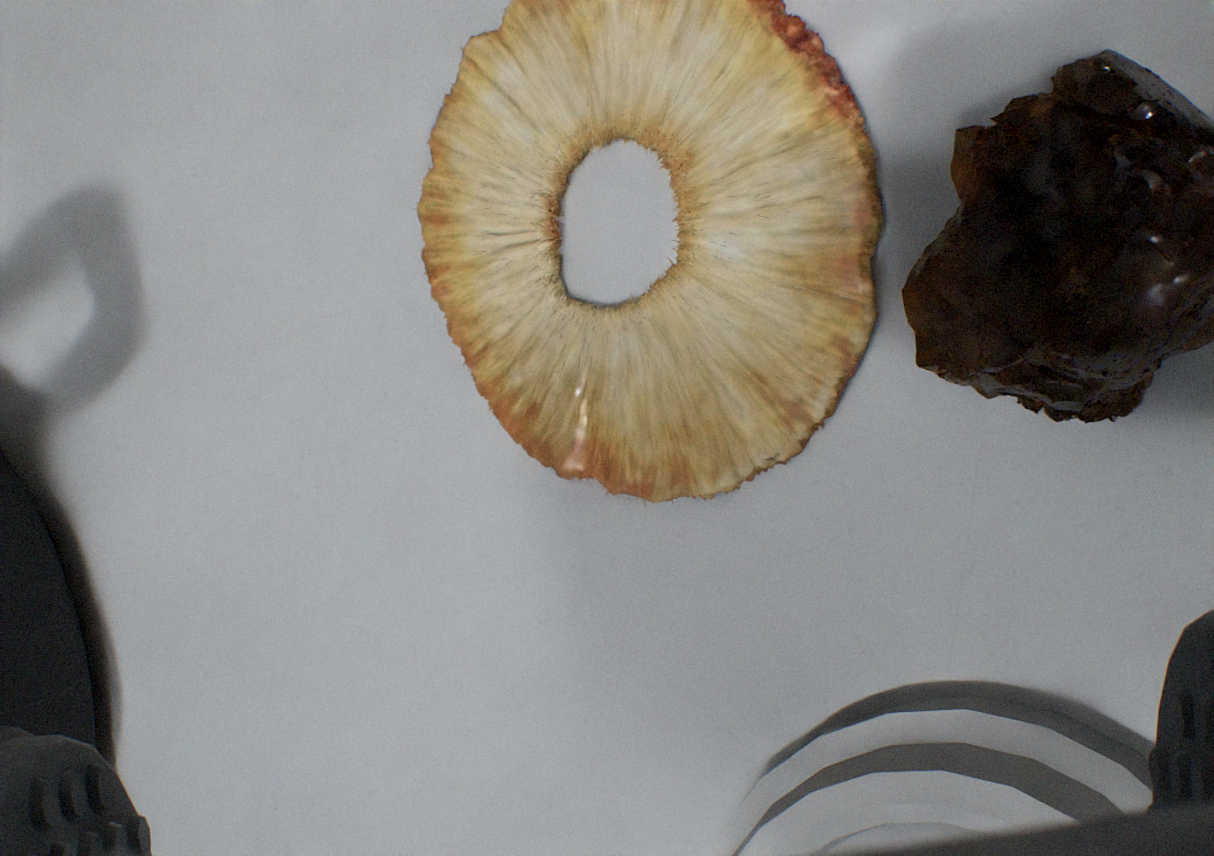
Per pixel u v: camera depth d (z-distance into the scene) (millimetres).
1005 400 229
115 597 324
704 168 245
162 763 322
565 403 261
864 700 244
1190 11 210
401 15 276
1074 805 213
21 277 331
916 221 233
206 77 300
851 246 236
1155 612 220
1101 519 223
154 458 315
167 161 306
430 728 286
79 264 321
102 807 99
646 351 253
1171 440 217
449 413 278
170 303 309
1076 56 219
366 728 293
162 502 314
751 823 244
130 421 317
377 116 280
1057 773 219
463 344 272
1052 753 220
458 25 270
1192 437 216
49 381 329
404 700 288
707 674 257
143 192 310
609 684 266
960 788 218
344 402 289
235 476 304
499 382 269
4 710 301
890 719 233
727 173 244
